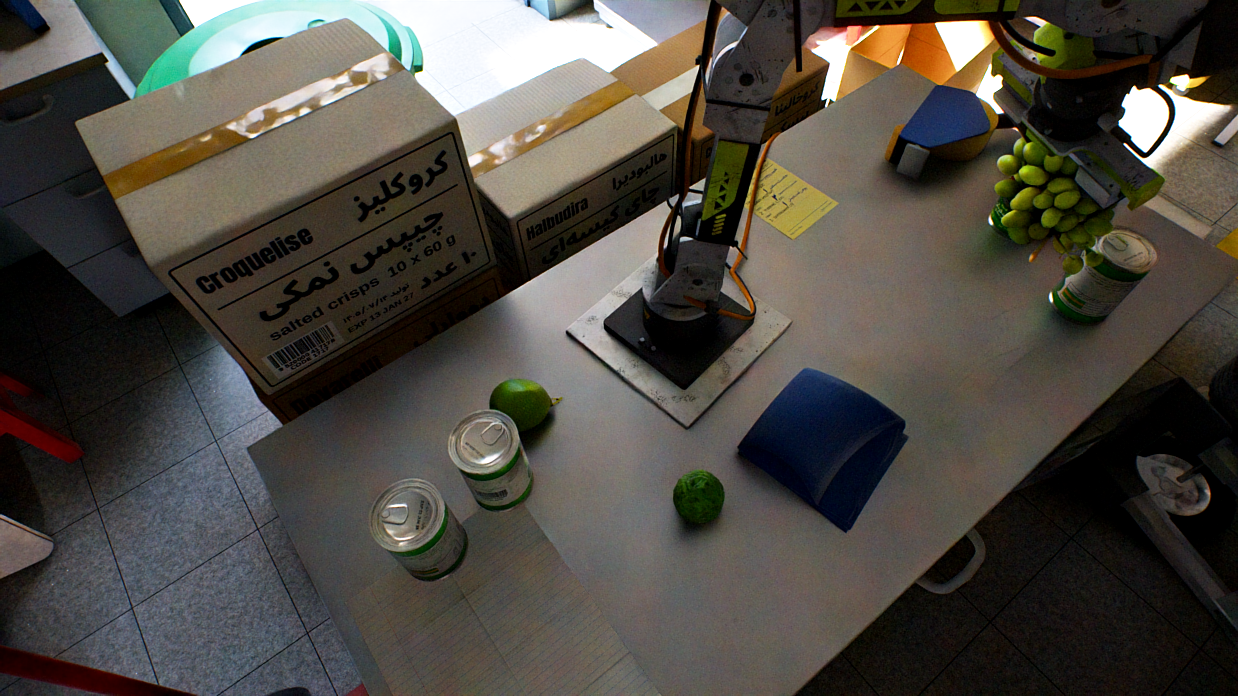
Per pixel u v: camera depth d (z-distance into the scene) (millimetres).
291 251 772
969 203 1020
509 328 923
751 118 588
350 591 739
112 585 1603
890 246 979
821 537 754
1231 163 2234
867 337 895
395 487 688
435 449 828
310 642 1519
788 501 777
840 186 1048
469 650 702
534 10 2861
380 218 819
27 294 2102
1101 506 1578
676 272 765
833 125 1126
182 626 1547
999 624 1491
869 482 778
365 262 848
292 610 1558
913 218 1007
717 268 756
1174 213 1515
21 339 2008
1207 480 1556
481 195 1029
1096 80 519
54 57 1483
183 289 722
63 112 1528
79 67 1482
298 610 1558
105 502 1718
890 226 1000
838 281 948
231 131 795
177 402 1872
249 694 1465
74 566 1631
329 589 741
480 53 2707
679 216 1025
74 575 1619
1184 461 1584
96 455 1791
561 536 764
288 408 943
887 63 2082
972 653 1461
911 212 1014
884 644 1477
